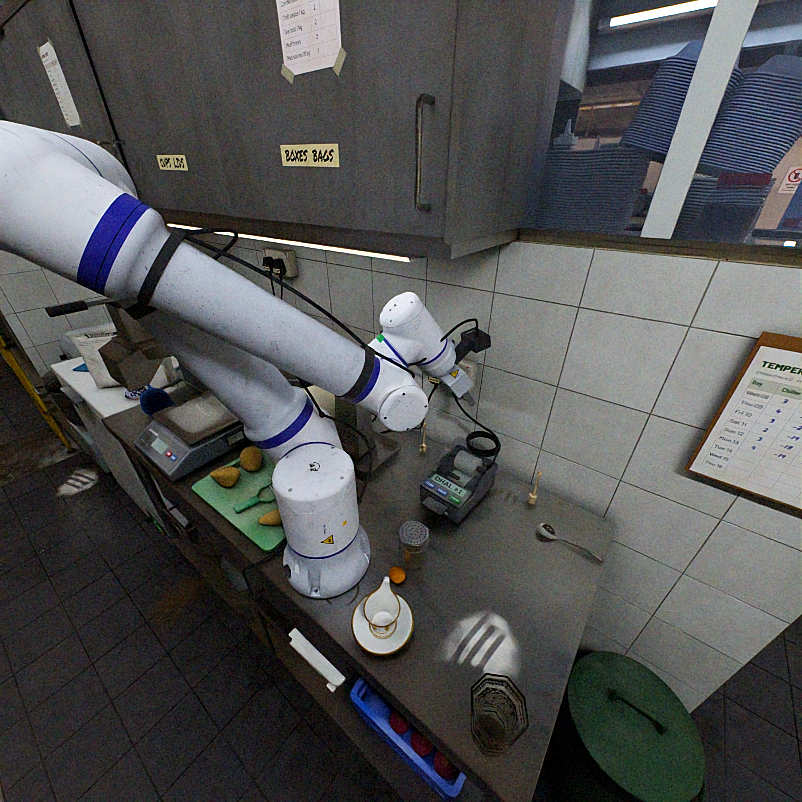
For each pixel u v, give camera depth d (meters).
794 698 1.332
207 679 1.385
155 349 1.167
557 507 0.976
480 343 0.865
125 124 1.110
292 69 0.654
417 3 0.494
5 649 1.475
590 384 0.840
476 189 0.614
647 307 0.709
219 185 0.955
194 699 1.332
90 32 1.017
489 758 0.555
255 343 0.526
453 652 0.679
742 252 0.613
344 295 1.211
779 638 1.505
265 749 1.216
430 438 1.252
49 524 2.005
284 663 1.256
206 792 1.131
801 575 0.744
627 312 0.734
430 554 0.855
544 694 0.624
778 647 1.477
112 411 1.433
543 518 0.945
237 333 0.511
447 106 0.525
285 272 1.289
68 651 1.468
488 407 1.045
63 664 1.428
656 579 0.951
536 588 0.784
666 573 0.926
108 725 1.269
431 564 0.833
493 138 0.604
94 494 2.194
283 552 0.860
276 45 0.654
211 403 1.225
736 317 0.636
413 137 0.574
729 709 1.305
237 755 1.204
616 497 0.921
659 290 0.686
